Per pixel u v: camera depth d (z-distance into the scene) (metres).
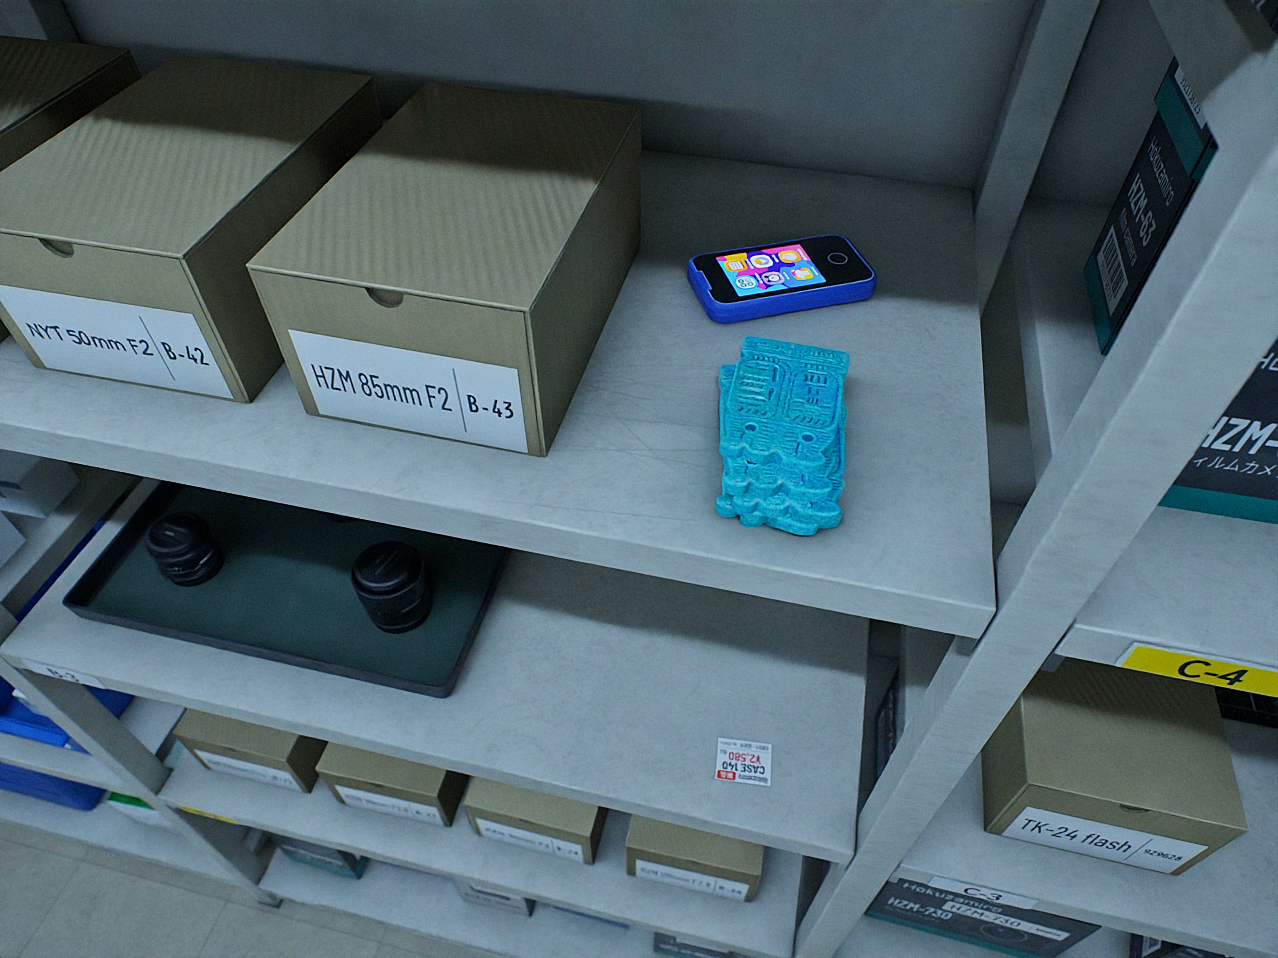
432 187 0.502
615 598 0.891
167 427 0.520
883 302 0.612
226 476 0.509
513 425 0.489
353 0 0.732
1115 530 0.374
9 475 0.919
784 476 0.447
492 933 1.380
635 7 0.683
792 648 0.852
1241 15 0.318
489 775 0.780
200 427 0.520
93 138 0.540
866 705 1.224
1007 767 0.701
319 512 0.960
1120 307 0.553
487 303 0.426
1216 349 0.299
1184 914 0.688
